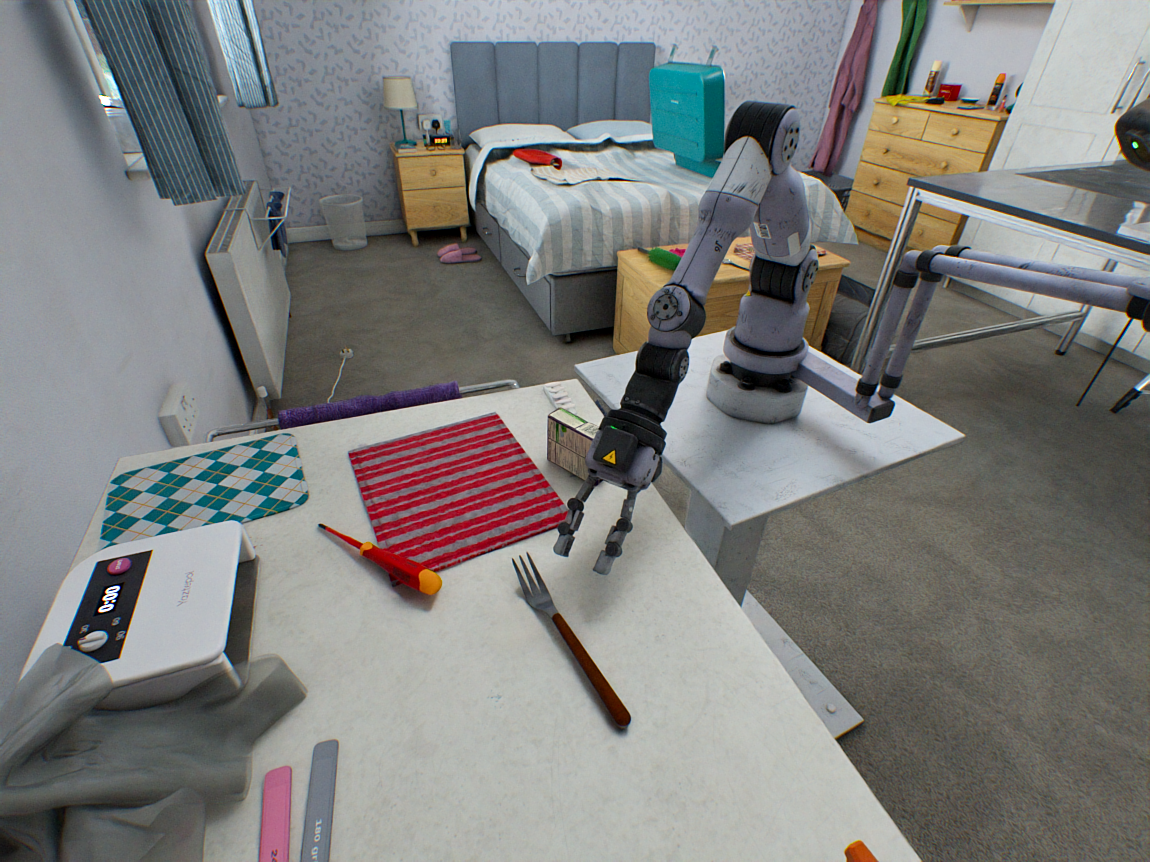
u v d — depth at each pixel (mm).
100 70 1642
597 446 549
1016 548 1684
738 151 569
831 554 1655
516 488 722
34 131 965
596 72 3825
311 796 435
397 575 588
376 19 3353
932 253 597
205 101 1208
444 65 3591
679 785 448
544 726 484
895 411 879
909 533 1728
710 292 2196
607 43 3770
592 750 469
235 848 410
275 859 402
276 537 655
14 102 922
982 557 1654
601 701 502
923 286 659
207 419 1544
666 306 569
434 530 661
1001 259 573
